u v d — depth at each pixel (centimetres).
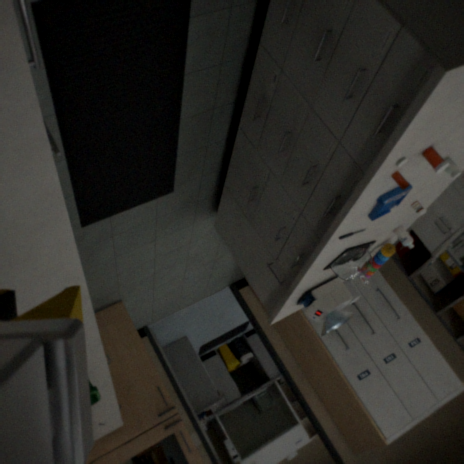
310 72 194.1
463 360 543.8
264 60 218.8
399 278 581.7
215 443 801.2
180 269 427.1
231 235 336.2
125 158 251.9
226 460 791.5
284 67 207.8
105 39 184.3
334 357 443.5
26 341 9.6
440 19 152.2
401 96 158.8
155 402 377.0
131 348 393.8
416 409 431.8
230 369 830.0
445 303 574.7
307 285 285.6
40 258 107.6
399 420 425.0
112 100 212.7
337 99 186.4
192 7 194.7
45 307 14.8
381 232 270.4
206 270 464.9
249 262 326.9
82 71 191.1
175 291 468.6
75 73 190.2
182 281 455.4
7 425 8.0
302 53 193.8
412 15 151.1
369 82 168.6
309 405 496.0
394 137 164.8
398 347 457.1
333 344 449.2
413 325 470.0
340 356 444.7
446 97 153.7
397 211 248.5
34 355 9.3
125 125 230.7
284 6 192.2
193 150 281.0
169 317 529.2
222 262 469.7
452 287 582.7
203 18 202.4
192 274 453.8
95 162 241.7
